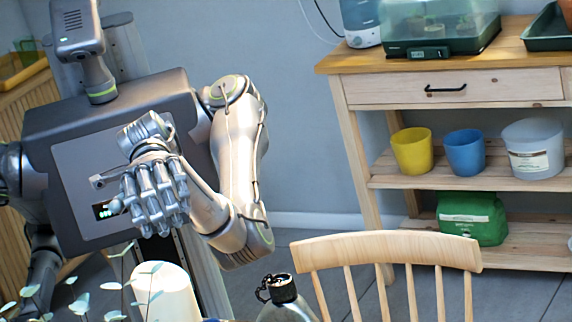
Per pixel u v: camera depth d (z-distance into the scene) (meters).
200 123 2.470
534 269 3.420
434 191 3.872
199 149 2.489
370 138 3.891
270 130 4.067
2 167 2.450
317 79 3.878
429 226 3.775
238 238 2.093
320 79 3.872
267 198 4.217
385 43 3.308
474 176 3.432
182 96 2.442
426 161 3.503
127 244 2.748
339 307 3.647
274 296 1.880
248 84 2.475
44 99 3.838
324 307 2.372
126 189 1.716
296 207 4.175
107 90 2.467
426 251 2.259
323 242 2.326
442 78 3.265
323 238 2.328
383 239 2.294
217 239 2.063
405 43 3.279
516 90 3.178
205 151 2.495
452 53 3.232
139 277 2.138
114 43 2.573
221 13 3.931
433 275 3.693
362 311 3.596
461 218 3.565
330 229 4.135
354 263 2.337
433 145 3.531
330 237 2.325
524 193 3.719
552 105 3.152
